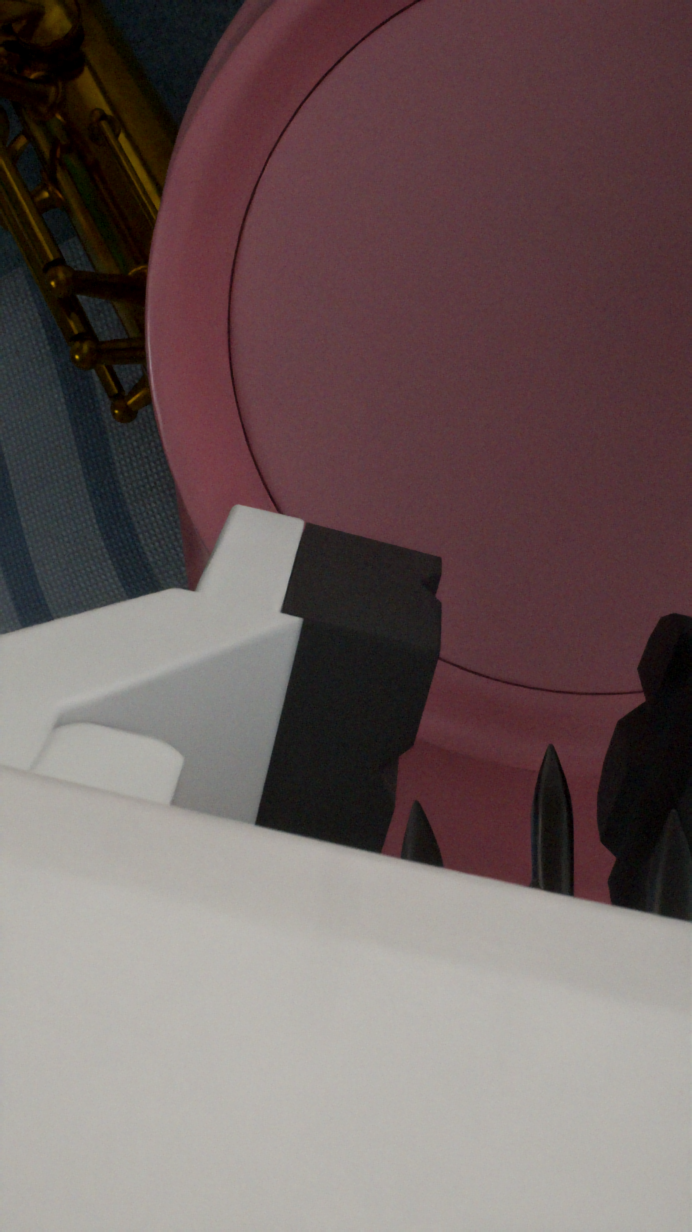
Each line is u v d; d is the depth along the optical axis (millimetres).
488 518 171
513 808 205
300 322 166
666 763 77
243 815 73
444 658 180
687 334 157
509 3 147
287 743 73
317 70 153
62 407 306
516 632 176
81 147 258
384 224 159
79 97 259
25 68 264
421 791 207
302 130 157
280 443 173
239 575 72
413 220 158
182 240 158
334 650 70
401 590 76
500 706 178
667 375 159
